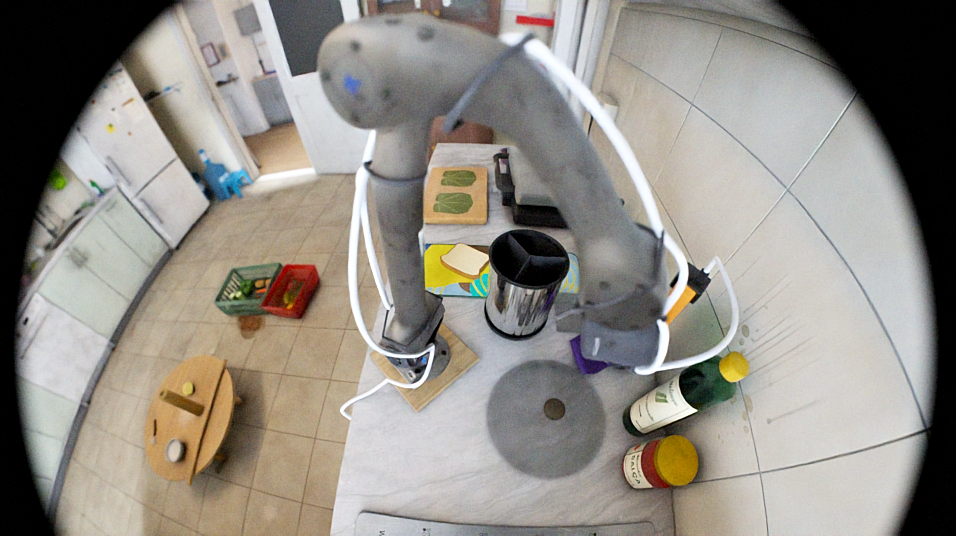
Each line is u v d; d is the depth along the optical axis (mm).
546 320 579
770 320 266
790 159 204
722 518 300
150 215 1645
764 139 234
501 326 545
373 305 1715
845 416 160
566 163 139
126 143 1203
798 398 219
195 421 1100
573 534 397
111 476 1074
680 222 450
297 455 1277
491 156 944
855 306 154
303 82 1680
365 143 2201
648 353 229
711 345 378
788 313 238
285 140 3174
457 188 793
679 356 461
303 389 1447
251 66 2720
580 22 1099
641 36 453
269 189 2480
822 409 187
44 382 888
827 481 166
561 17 1086
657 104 463
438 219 726
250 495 1159
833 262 175
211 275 1885
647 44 440
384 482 441
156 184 1619
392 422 490
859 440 141
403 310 363
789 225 226
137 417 1288
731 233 326
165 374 1452
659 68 423
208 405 1123
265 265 1696
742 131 267
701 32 276
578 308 217
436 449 470
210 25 1852
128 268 1568
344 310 1697
